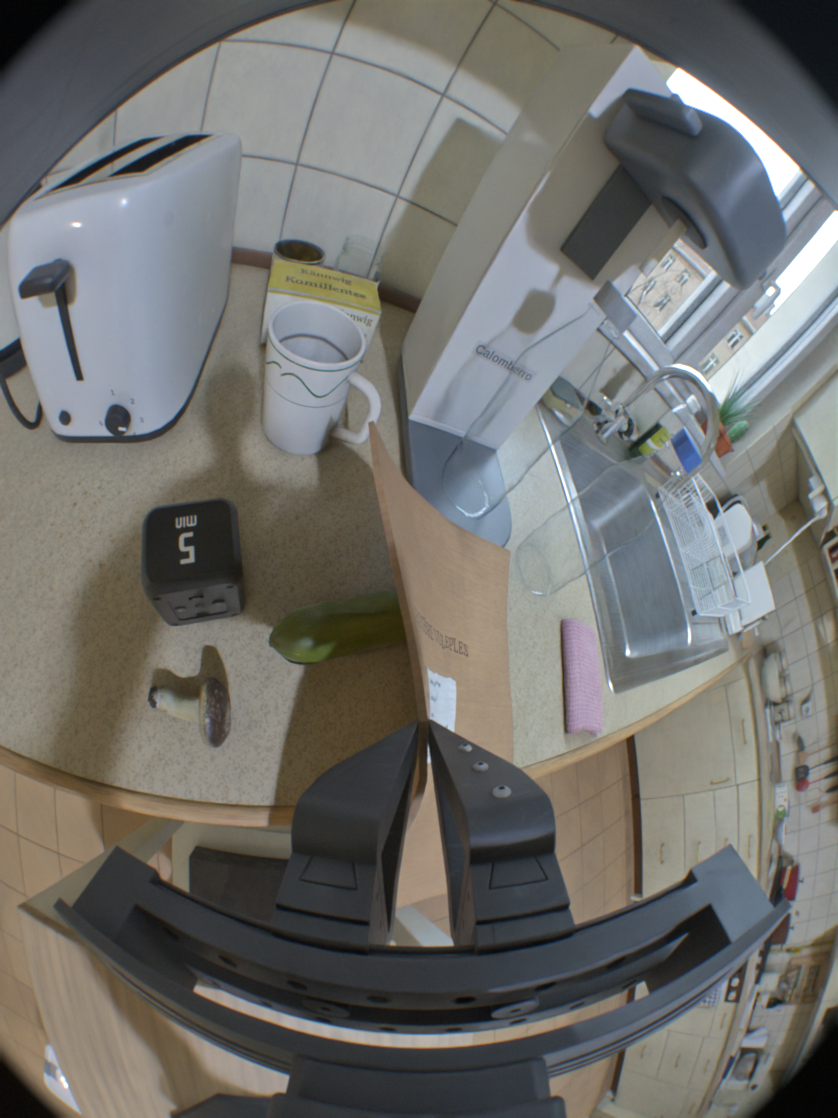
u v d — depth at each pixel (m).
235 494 0.253
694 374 0.401
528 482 0.431
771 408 0.616
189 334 0.208
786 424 0.592
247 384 0.297
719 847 0.836
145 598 0.194
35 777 0.106
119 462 0.213
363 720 0.234
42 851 0.407
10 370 0.156
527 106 0.143
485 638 0.291
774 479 0.863
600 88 0.076
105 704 0.156
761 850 0.604
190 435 0.252
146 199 0.094
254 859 0.648
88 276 0.100
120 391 0.174
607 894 1.175
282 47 0.129
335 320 0.256
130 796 0.143
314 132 0.241
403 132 0.255
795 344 0.427
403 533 0.201
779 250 0.057
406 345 0.368
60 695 0.138
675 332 0.586
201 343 0.245
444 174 0.306
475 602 0.293
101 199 0.074
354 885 0.051
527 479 0.433
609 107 0.084
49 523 0.166
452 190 0.326
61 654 0.148
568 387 0.565
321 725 0.221
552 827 0.055
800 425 0.526
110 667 0.166
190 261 0.163
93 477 0.197
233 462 0.262
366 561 0.284
